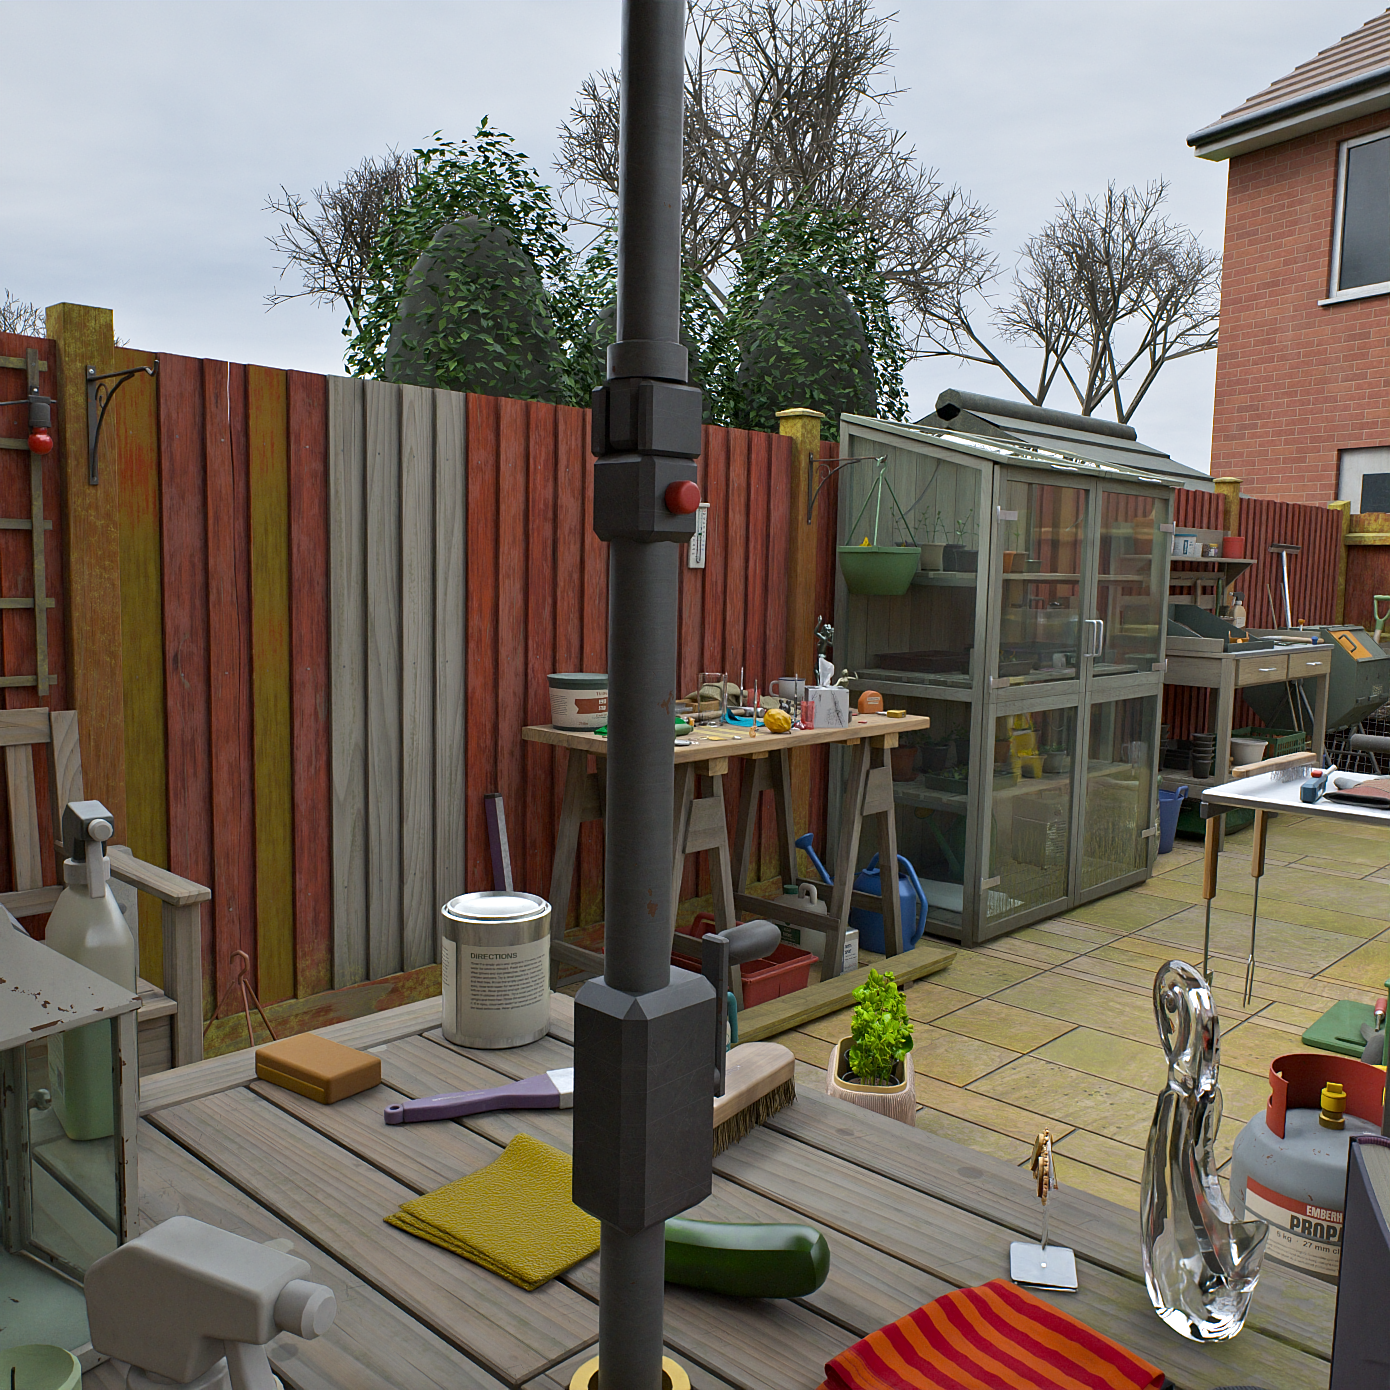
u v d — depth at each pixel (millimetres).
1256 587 7372
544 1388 761
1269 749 6271
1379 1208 518
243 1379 436
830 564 4470
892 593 4073
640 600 693
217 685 2892
